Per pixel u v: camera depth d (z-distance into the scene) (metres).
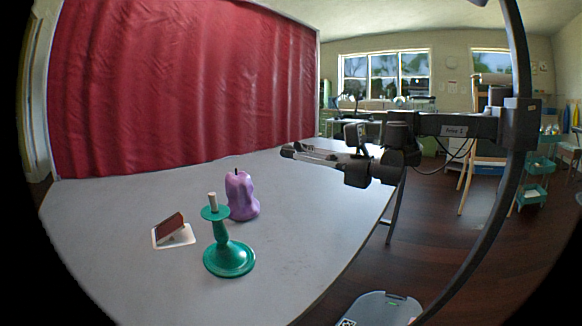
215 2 0.717
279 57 1.089
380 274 0.696
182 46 0.620
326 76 4.844
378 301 0.415
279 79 1.100
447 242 0.797
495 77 1.063
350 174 0.345
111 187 0.292
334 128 4.029
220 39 0.760
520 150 0.157
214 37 0.738
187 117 0.653
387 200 0.454
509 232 0.516
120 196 0.279
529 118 0.147
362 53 4.252
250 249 0.257
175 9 0.560
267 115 1.017
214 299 0.126
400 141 0.289
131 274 0.086
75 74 0.233
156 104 0.540
